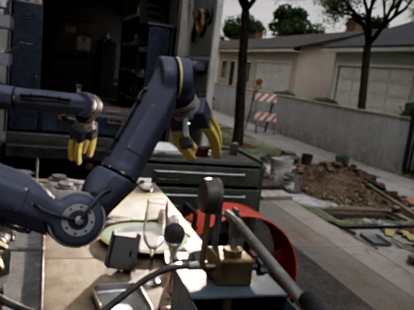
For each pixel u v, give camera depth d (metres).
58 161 5.367
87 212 0.915
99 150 5.232
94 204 0.937
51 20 8.389
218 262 0.958
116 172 0.970
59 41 8.483
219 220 1.015
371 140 9.521
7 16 4.131
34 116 5.233
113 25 8.693
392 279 3.880
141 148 0.986
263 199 5.835
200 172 2.816
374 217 5.990
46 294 1.173
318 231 4.868
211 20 4.523
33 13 5.056
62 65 8.565
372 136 9.501
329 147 10.864
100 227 0.942
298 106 12.293
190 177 2.844
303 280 3.647
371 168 9.027
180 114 1.094
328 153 10.319
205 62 4.617
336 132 10.647
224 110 17.309
